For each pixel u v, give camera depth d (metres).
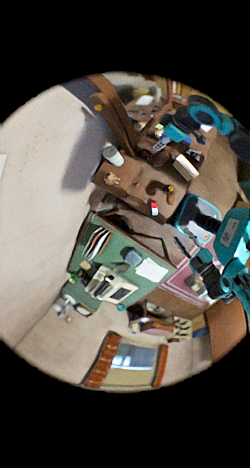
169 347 1.053
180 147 0.379
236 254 0.285
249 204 0.529
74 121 0.157
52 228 0.458
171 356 0.765
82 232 0.782
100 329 1.198
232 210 0.375
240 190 0.723
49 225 0.422
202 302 1.465
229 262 0.307
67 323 1.014
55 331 0.762
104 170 0.437
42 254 0.471
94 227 0.741
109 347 0.855
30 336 0.381
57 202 0.389
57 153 0.220
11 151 0.072
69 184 0.388
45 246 0.469
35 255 0.408
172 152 0.406
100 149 0.382
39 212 0.317
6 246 0.200
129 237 0.697
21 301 0.345
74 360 0.419
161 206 0.522
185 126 0.098
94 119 0.200
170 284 1.510
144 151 0.409
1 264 0.180
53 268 0.694
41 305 0.724
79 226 0.759
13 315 0.224
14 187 0.154
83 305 1.156
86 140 0.273
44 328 0.688
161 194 0.503
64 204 0.445
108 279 0.716
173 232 1.271
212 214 0.852
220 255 0.418
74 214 0.591
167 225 1.267
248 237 0.235
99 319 1.380
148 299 1.740
